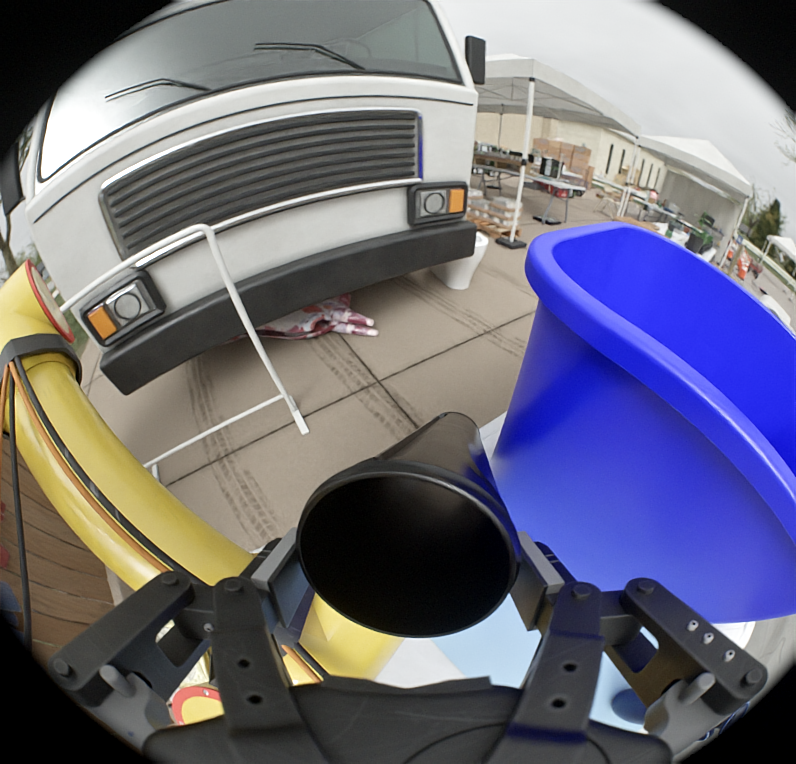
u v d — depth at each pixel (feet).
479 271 7.767
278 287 3.654
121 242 1.929
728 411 0.181
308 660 0.366
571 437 0.455
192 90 1.222
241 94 1.500
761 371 0.490
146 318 2.730
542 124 31.570
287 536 0.281
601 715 0.442
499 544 0.301
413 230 4.426
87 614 1.074
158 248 1.793
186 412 4.548
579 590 0.173
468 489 0.233
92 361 5.759
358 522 0.403
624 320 0.267
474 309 6.465
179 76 1.763
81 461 0.326
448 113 2.928
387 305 6.564
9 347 0.179
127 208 1.662
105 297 2.120
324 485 0.259
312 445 4.200
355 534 0.379
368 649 0.467
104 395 4.802
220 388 4.943
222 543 0.520
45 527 1.284
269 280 3.504
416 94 2.479
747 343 0.513
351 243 4.072
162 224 2.183
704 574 0.273
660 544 0.363
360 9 1.361
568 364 0.387
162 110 1.095
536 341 0.469
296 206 3.135
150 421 4.370
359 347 5.613
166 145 1.473
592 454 0.430
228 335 3.657
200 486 3.621
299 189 2.887
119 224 1.714
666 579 0.372
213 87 1.318
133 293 2.414
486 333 5.895
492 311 6.428
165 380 5.107
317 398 4.790
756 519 0.172
